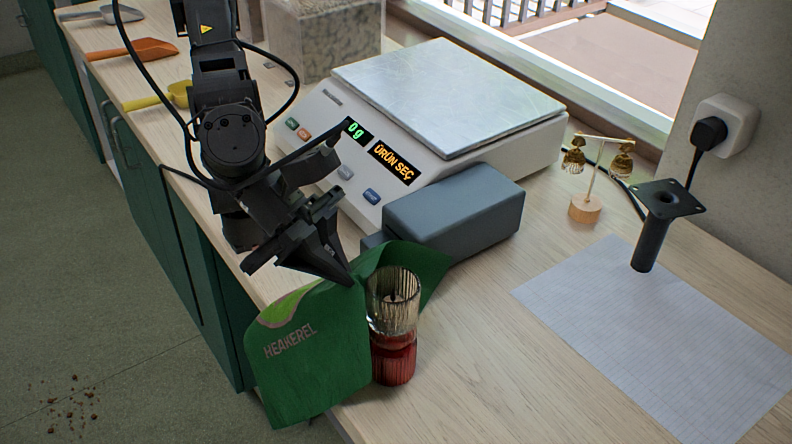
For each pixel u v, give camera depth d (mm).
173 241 1439
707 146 811
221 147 577
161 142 1068
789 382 703
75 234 2069
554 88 1336
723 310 788
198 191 963
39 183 2284
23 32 2874
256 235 850
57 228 2091
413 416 664
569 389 694
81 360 1674
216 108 583
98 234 2071
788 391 694
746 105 812
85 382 1620
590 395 688
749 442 645
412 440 643
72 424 1524
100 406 1565
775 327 767
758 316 781
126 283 1899
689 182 857
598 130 1267
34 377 1628
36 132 2553
